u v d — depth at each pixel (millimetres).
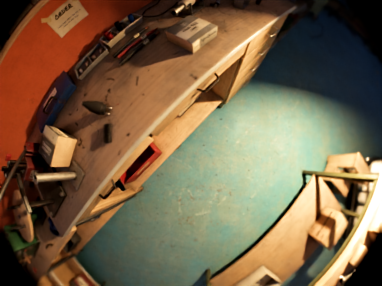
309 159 1073
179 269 1014
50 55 319
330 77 1179
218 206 1104
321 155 1059
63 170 357
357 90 1094
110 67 401
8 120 277
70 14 266
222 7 412
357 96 1082
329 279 207
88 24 360
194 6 421
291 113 1168
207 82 469
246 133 1184
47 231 404
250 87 1253
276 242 817
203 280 965
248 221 1049
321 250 844
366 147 956
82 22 332
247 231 1032
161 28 411
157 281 996
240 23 386
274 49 1310
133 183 1027
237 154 1163
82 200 332
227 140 1191
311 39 1303
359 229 245
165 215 1131
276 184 1079
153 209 1150
